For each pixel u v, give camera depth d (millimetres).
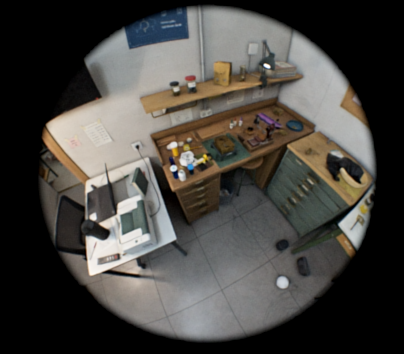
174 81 1017
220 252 1605
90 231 863
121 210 1003
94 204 1177
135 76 970
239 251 1602
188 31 895
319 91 1249
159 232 1046
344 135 1197
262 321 1170
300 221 1534
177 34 883
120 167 1448
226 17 905
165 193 2100
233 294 1348
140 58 901
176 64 1034
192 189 1249
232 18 923
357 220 840
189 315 1244
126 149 1357
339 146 1268
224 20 919
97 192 1251
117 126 1166
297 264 1472
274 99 1716
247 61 1248
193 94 1062
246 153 1270
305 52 1175
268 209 1890
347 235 818
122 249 850
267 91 1611
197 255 1595
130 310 1252
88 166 1282
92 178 1376
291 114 1632
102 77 872
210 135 1421
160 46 900
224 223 1807
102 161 1320
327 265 1421
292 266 1465
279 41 1204
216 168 1183
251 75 1285
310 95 1352
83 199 2077
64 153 1076
